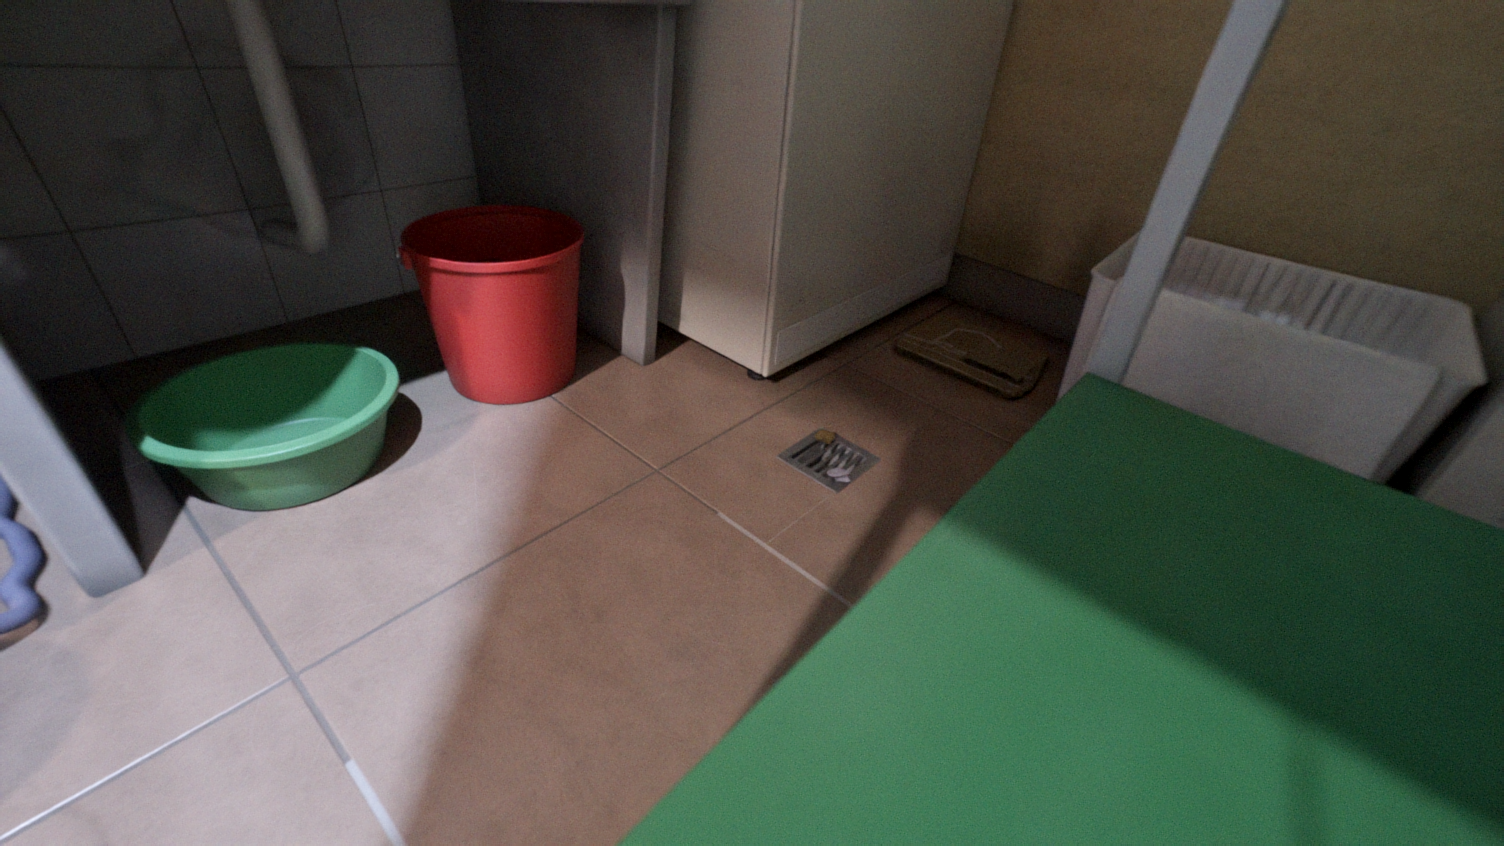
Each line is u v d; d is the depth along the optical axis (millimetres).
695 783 372
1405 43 966
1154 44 1143
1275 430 896
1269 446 707
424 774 588
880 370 1242
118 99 951
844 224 1112
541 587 764
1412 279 1044
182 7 960
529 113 1128
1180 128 1160
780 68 888
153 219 1024
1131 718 428
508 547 810
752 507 905
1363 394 823
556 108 1075
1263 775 406
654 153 969
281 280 1174
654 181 994
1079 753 405
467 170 1335
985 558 535
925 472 999
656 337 1275
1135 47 1161
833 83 944
